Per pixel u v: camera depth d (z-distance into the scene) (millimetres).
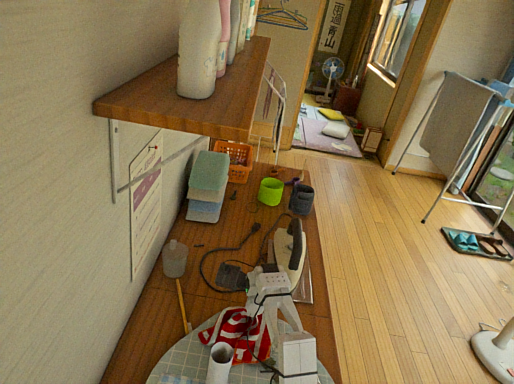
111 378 703
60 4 355
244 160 1593
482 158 3410
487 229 3082
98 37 445
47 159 382
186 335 781
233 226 1210
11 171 328
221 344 607
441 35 3176
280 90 3265
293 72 3433
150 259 940
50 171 392
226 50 674
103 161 528
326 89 6040
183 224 1172
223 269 684
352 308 2006
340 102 5401
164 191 960
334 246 2486
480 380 1739
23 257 371
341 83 5447
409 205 3223
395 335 1891
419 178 3810
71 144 426
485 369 1801
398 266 2413
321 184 3287
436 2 3366
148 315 844
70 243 470
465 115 2771
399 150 3749
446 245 2746
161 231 1012
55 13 350
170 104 498
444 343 1901
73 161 439
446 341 1915
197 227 1171
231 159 1601
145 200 777
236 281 670
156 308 865
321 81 6706
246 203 1352
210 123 461
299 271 987
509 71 3051
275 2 3142
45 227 402
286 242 1058
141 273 872
